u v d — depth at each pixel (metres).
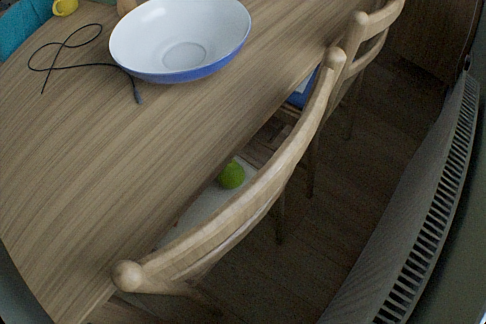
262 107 0.603
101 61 0.693
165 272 0.373
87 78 0.665
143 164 0.546
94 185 0.526
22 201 0.509
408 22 1.418
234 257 1.209
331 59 0.491
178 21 0.694
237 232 0.539
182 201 0.509
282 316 1.088
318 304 1.104
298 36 0.713
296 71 0.651
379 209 1.290
